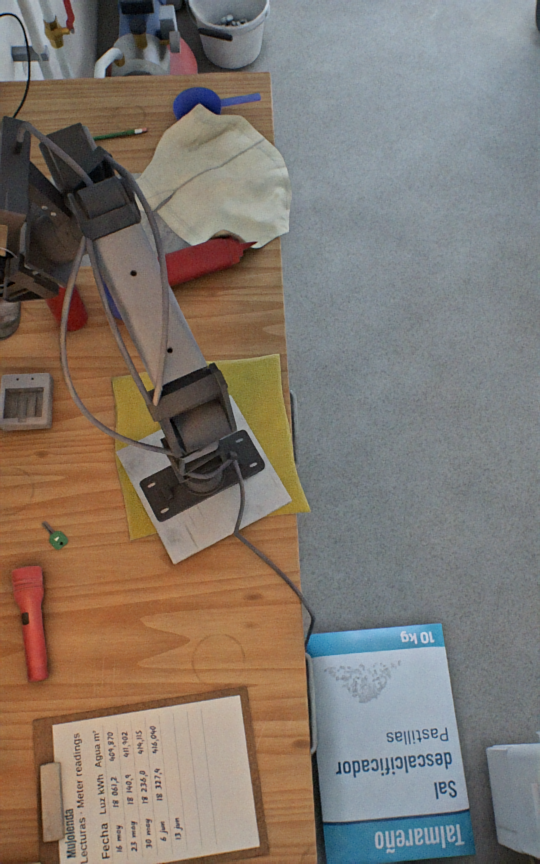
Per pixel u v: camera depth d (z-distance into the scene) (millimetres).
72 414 1377
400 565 2174
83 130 931
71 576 1282
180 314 893
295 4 2862
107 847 1145
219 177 1529
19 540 1302
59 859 1140
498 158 2635
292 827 1159
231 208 1508
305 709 1214
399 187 2595
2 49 1705
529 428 2311
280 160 1564
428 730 1951
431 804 1899
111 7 2855
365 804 1901
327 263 2497
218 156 1548
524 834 1698
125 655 1240
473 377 2366
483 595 2147
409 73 2756
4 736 1200
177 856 1141
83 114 1596
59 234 978
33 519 1314
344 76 2751
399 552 2187
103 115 1596
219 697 1216
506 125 2681
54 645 1245
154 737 1196
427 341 2406
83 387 1394
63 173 931
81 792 1170
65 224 971
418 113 2697
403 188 2594
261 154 1562
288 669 1234
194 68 2503
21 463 1347
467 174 2613
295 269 2490
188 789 1171
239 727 1201
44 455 1352
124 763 1183
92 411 1379
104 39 2804
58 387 1394
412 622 2123
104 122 1590
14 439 1361
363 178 2607
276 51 2788
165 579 1281
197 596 1272
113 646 1245
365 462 2275
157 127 1586
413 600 2142
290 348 2397
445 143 2655
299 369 2373
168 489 1300
